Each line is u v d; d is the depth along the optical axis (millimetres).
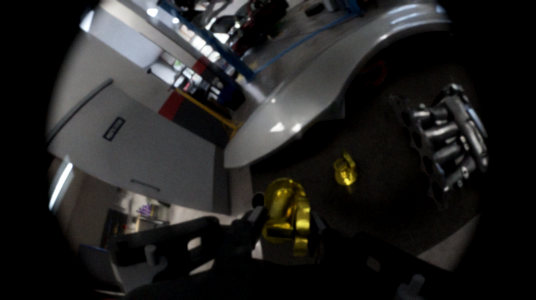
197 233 56
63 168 874
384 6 1334
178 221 2656
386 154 246
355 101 350
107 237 1721
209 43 2376
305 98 282
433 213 137
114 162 825
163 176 1216
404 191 193
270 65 2924
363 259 51
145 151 1156
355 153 298
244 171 1830
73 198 1266
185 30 5576
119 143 928
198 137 1943
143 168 1063
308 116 257
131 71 1344
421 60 227
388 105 277
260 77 2936
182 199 1268
